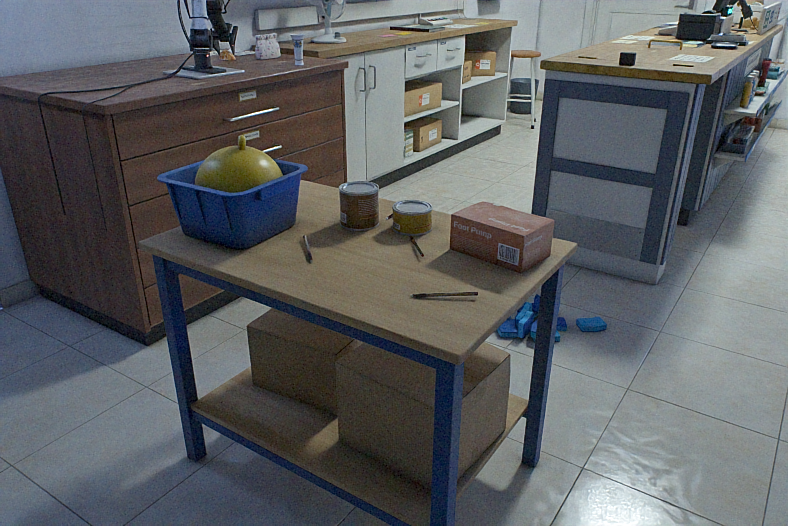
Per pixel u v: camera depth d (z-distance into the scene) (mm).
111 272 2289
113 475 1778
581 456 1857
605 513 1664
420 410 1388
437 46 4111
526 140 5183
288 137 2680
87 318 2560
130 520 1636
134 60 2825
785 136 5349
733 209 3741
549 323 1612
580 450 1880
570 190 2915
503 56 5114
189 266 1462
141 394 2112
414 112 4179
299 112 2699
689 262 3072
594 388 2154
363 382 1476
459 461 1467
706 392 2137
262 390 1805
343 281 1361
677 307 2667
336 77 2845
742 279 2908
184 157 2260
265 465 1817
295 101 2663
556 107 2806
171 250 1503
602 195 2840
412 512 1406
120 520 1635
